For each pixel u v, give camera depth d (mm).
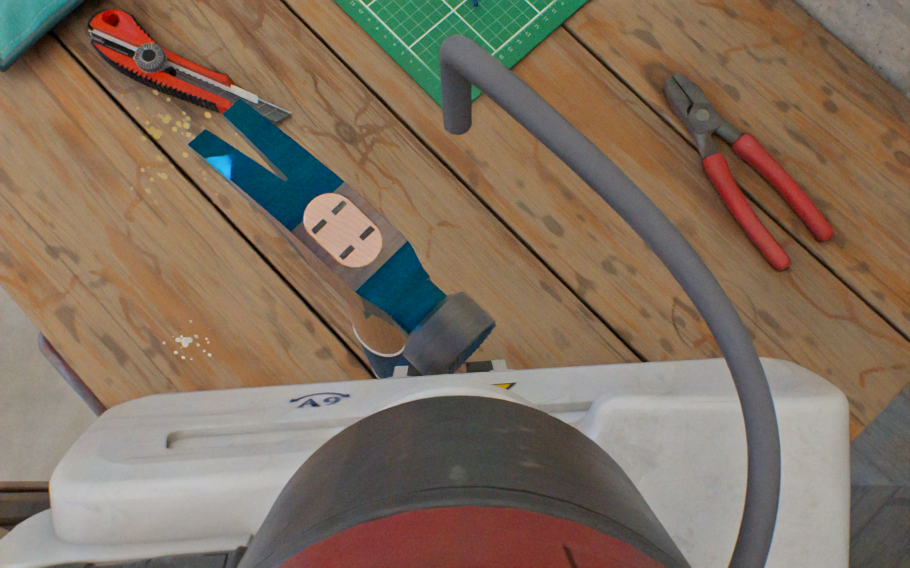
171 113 646
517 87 139
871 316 620
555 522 99
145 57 631
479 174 640
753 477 151
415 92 656
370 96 654
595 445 150
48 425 1417
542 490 109
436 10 670
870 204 642
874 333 617
